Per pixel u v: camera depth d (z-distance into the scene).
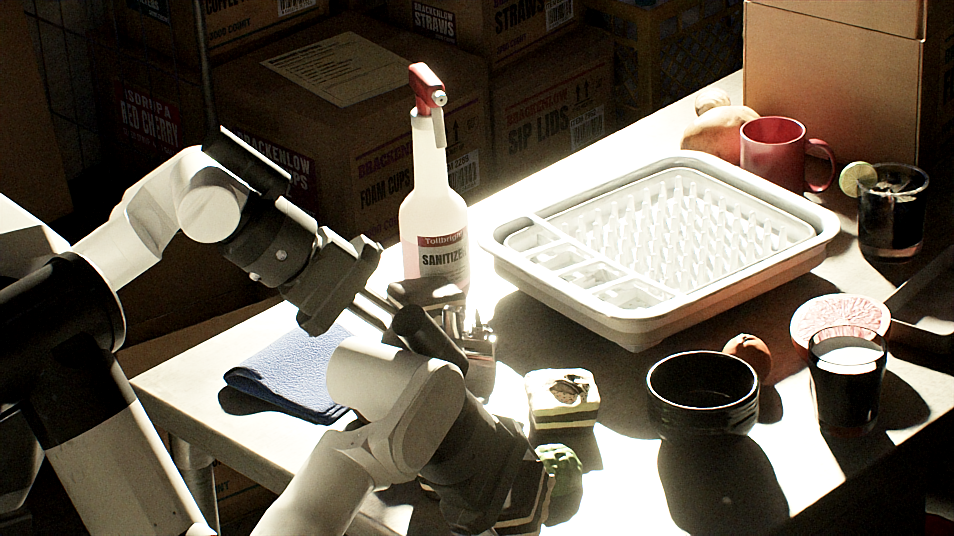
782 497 2.609
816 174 3.242
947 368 2.814
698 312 2.863
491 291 3.018
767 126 3.182
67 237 4.769
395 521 2.606
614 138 3.364
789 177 3.134
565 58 4.796
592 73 4.864
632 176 3.124
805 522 2.595
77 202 4.895
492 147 4.746
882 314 2.806
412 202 2.980
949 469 3.773
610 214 3.094
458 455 2.325
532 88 4.756
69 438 2.094
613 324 2.829
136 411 2.121
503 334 2.928
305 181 4.543
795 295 2.973
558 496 2.631
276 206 2.629
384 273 3.071
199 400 2.835
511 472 2.422
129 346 4.297
